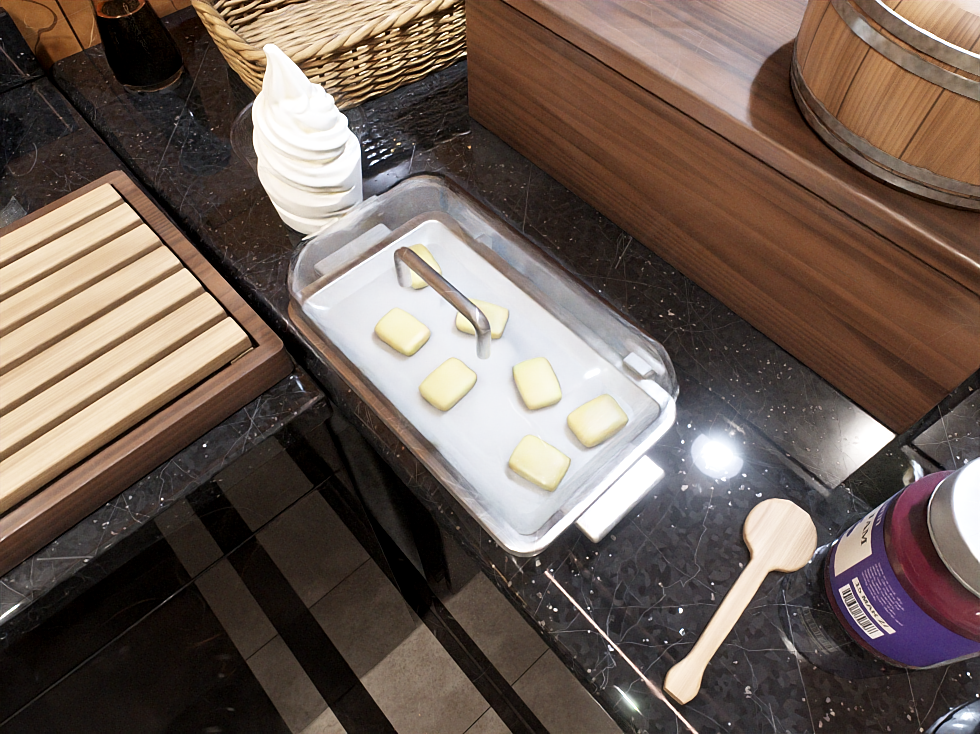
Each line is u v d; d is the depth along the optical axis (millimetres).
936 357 369
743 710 340
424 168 549
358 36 525
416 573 1306
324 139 448
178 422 396
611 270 492
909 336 374
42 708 516
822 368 438
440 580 896
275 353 419
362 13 651
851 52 320
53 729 548
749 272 438
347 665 1039
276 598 685
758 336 461
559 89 475
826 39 335
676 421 427
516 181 541
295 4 658
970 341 348
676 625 362
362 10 656
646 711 340
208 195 533
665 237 480
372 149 561
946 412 430
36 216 480
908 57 297
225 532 533
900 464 411
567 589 372
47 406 390
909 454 415
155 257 450
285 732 1045
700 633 360
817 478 406
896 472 408
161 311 429
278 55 412
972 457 414
